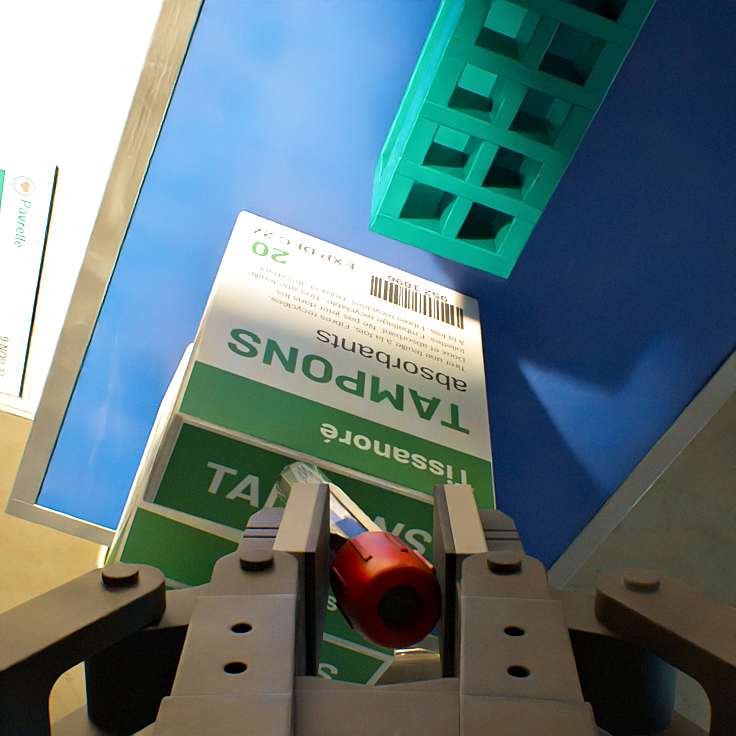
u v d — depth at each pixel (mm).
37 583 2052
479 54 334
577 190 427
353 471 334
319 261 432
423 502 339
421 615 157
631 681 129
